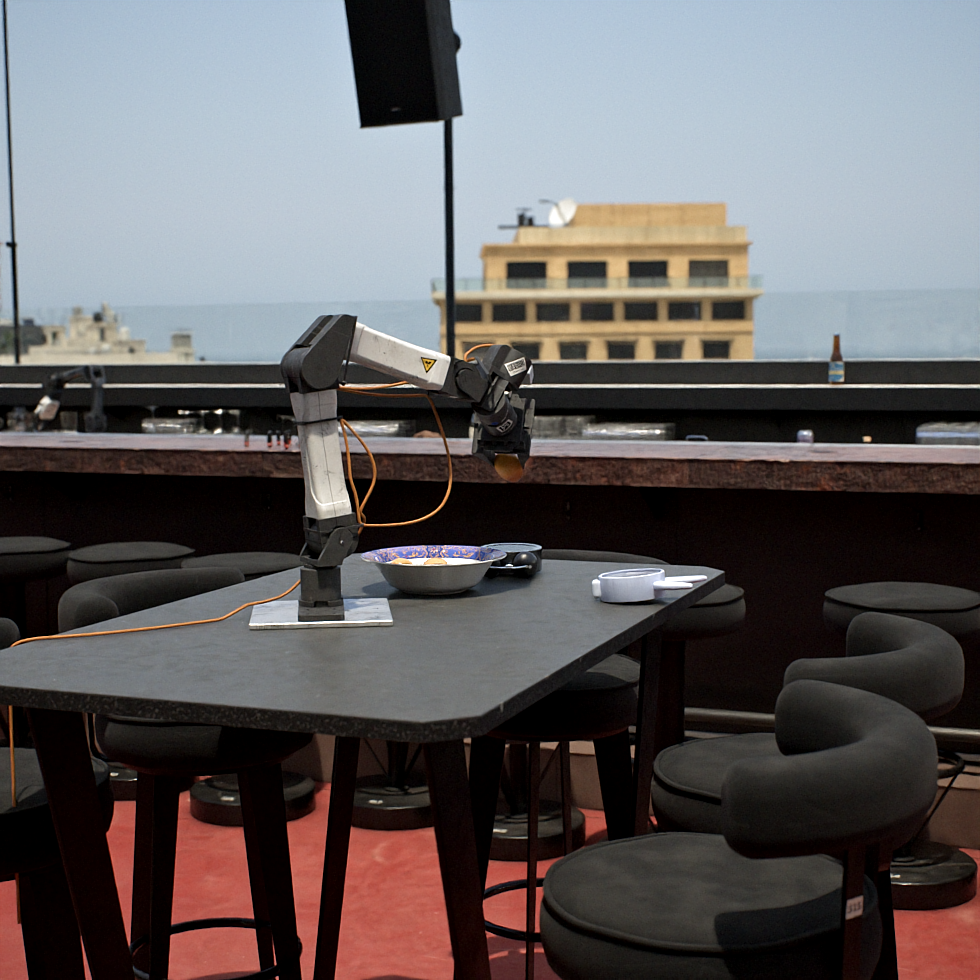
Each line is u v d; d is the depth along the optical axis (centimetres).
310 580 242.8
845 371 707.7
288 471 517.1
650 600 258.4
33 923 259.9
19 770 246.6
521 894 415.9
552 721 304.5
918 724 186.2
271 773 297.0
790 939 175.4
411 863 441.7
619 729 315.2
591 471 478.5
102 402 808.2
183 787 514.1
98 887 226.6
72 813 220.5
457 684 195.9
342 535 242.4
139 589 311.6
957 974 360.7
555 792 494.6
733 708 497.5
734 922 178.6
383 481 535.3
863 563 478.5
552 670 203.8
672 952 175.7
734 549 492.8
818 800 167.2
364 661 210.8
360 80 756.4
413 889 420.6
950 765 470.6
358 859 445.5
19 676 203.3
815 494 481.9
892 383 700.7
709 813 233.1
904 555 473.8
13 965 371.4
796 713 205.1
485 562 262.5
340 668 206.3
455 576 263.0
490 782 329.9
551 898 190.2
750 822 166.4
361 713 181.0
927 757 179.3
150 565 499.7
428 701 186.7
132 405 830.5
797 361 715.3
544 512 514.9
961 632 395.9
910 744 178.5
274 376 814.7
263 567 472.6
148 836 311.1
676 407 722.4
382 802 475.4
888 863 231.3
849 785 168.7
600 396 735.3
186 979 362.2
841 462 450.7
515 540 519.6
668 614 254.4
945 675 228.6
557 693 304.4
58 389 827.4
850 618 401.6
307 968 367.9
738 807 166.9
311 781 499.3
